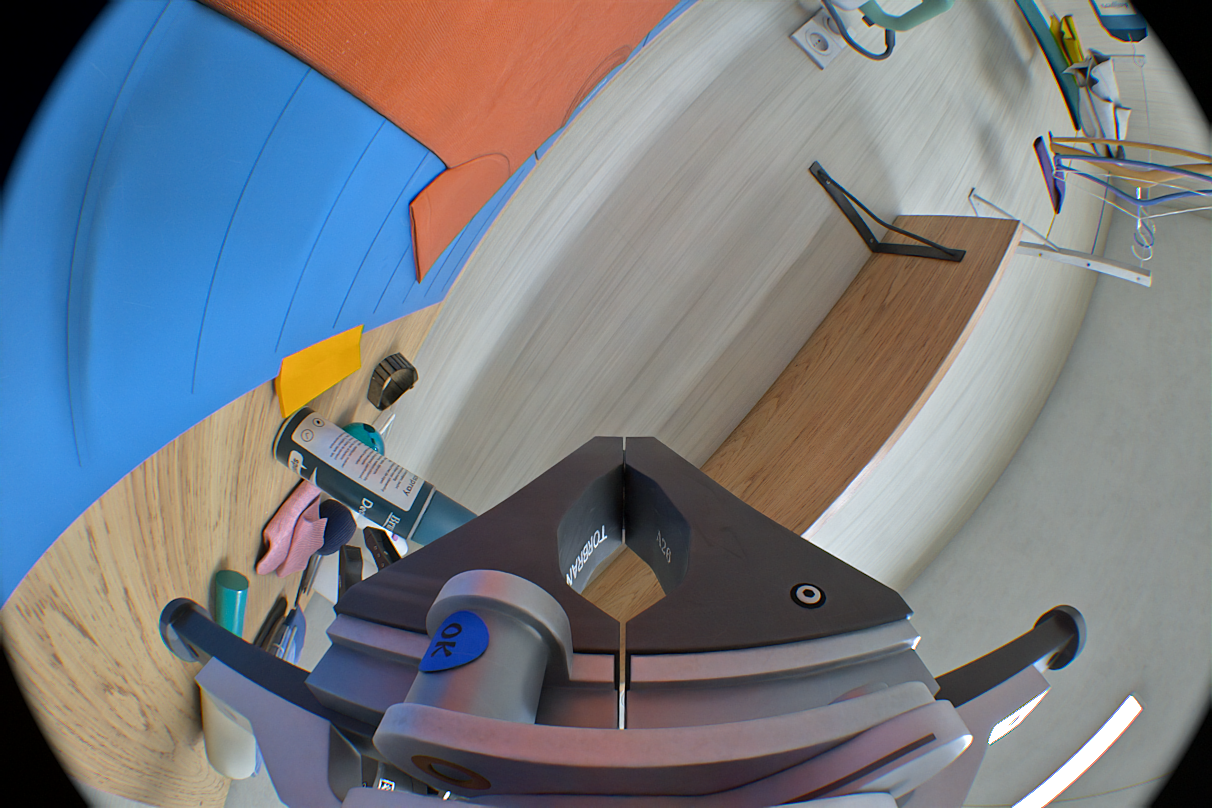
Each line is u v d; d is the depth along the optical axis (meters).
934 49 0.371
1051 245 0.401
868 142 0.473
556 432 0.618
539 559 0.057
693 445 0.666
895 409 0.396
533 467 0.638
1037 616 0.598
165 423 0.073
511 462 0.628
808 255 0.552
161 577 0.084
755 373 0.626
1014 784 0.314
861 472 0.401
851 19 0.359
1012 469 0.915
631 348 0.578
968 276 0.358
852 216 0.525
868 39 0.378
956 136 0.464
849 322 0.540
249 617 0.226
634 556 0.700
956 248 0.390
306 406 0.212
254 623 0.244
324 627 0.536
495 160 0.259
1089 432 0.651
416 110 0.120
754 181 0.493
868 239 0.545
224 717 0.115
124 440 0.051
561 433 0.620
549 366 0.571
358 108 0.089
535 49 0.157
